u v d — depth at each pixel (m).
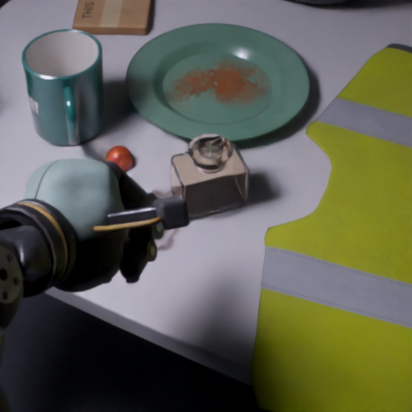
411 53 0.994
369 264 0.785
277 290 0.765
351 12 1.053
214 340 0.731
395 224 0.818
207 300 0.758
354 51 0.999
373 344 0.727
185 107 0.917
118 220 0.563
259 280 0.774
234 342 0.730
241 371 0.718
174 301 0.757
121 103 0.927
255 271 0.780
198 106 0.918
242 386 1.527
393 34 1.025
